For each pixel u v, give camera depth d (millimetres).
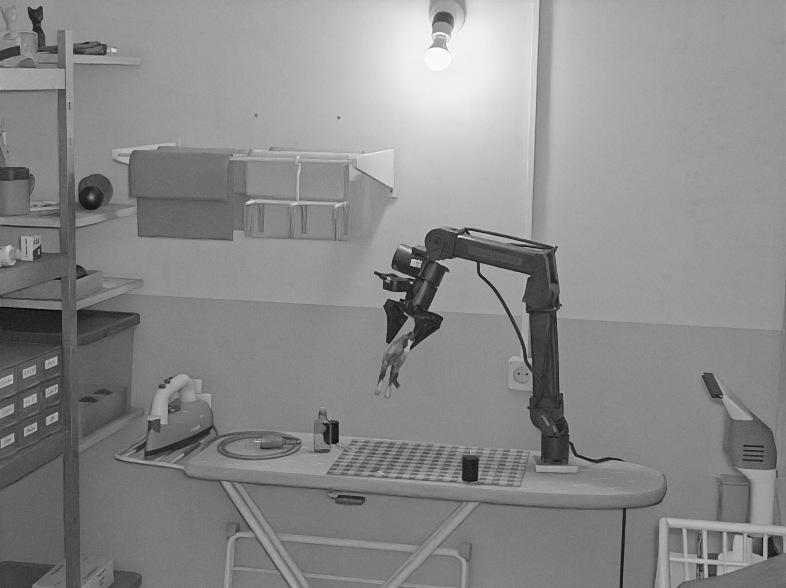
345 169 3048
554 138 3180
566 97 3161
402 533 3395
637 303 3192
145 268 3443
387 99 3251
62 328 3067
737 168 3102
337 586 3452
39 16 3326
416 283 3122
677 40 3091
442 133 3235
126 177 3420
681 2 3078
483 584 3369
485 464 3108
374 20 3232
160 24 3345
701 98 3098
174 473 3504
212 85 3339
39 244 2941
